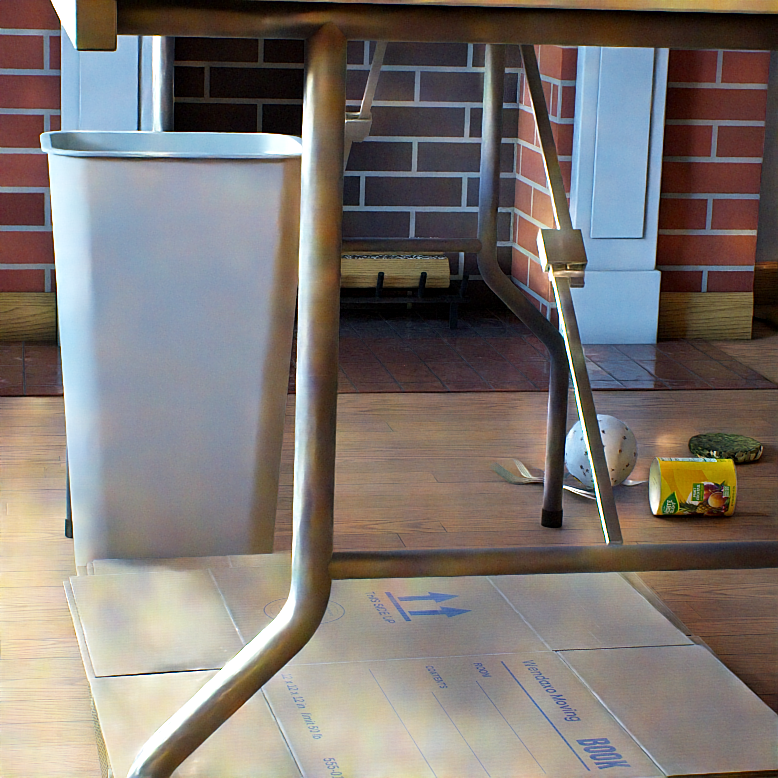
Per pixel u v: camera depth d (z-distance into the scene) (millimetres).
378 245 2458
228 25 1137
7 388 3208
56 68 3484
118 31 1131
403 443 2972
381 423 3087
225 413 2253
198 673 1864
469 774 1661
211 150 2366
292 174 2194
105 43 1050
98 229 2168
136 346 2213
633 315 3712
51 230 3545
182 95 3811
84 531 2276
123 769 1652
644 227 3690
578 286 1393
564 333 1366
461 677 1874
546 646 1964
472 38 1167
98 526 2267
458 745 1719
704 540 2548
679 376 3461
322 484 1208
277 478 2309
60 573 2336
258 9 1138
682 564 1266
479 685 1856
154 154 2148
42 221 3539
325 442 1203
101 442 2238
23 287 3559
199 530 2287
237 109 3836
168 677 1853
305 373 1194
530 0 1035
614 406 3249
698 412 3227
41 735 1875
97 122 3462
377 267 3728
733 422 3169
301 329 1190
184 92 3810
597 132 3627
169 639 1950
